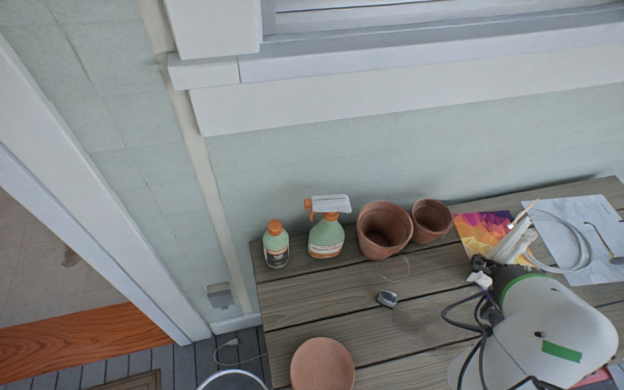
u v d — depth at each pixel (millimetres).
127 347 1453
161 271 916
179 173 660
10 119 473
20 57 433
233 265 1041
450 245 906
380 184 864
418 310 804
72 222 664
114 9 410
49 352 1431
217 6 418
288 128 639
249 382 1264
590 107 805
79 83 473
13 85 438
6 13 391
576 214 983
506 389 469
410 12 531
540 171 1001
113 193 657
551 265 890
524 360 473
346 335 764
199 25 431
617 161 1076
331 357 718
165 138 583
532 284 547
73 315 1519
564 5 585
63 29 422
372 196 896
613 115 851
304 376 696
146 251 820
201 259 958
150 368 1417
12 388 1361
